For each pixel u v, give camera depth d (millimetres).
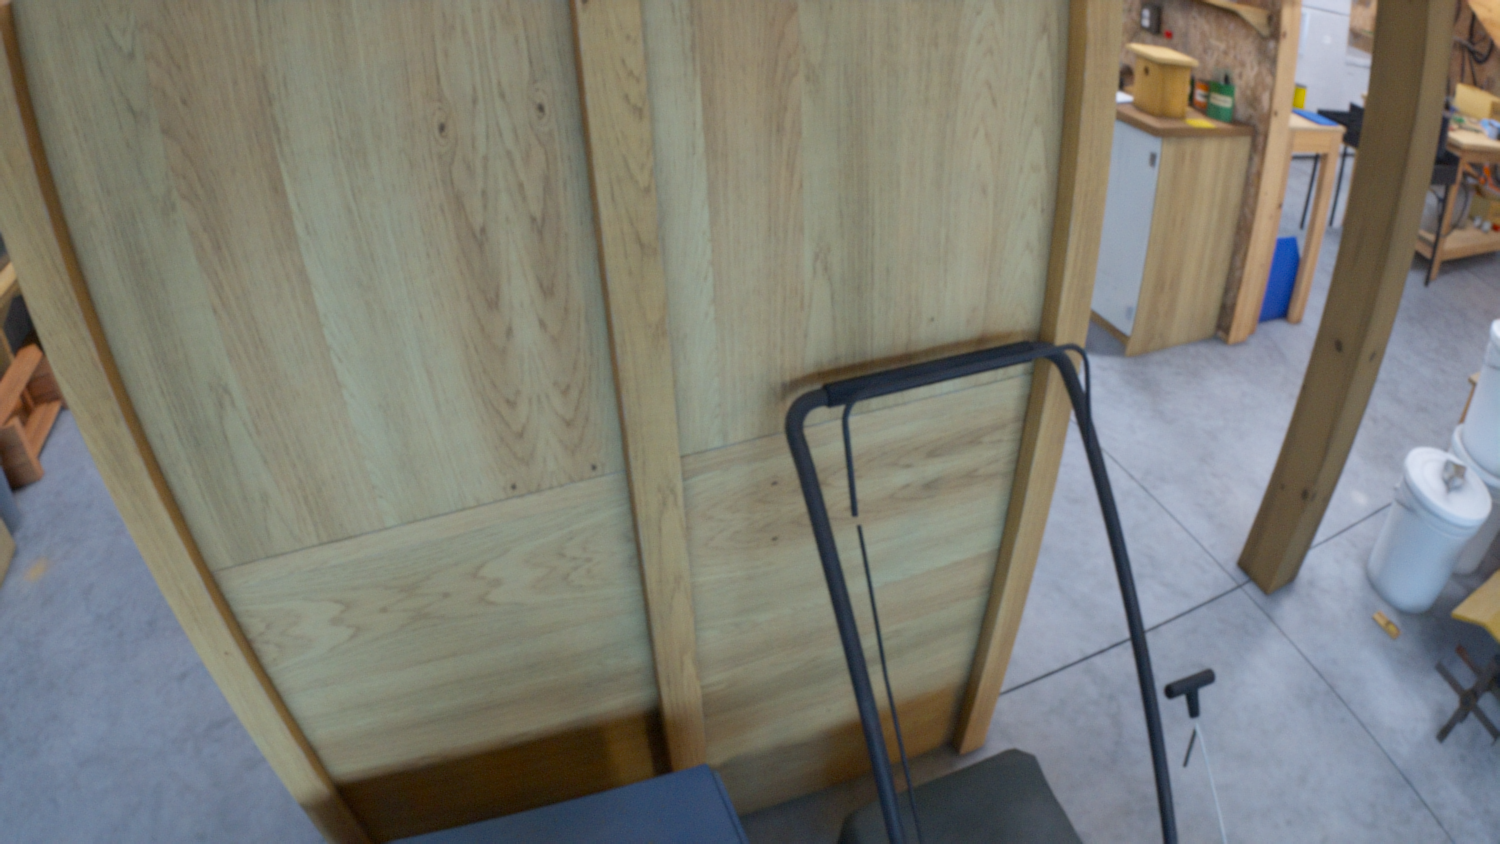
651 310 935
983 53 900
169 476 901
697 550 1212
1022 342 1098
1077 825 1556
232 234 779
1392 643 1754
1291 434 1780
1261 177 2530
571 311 950
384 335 897
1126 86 2804
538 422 1018
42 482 2788
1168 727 1705
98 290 755
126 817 1661
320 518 999
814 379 1101
